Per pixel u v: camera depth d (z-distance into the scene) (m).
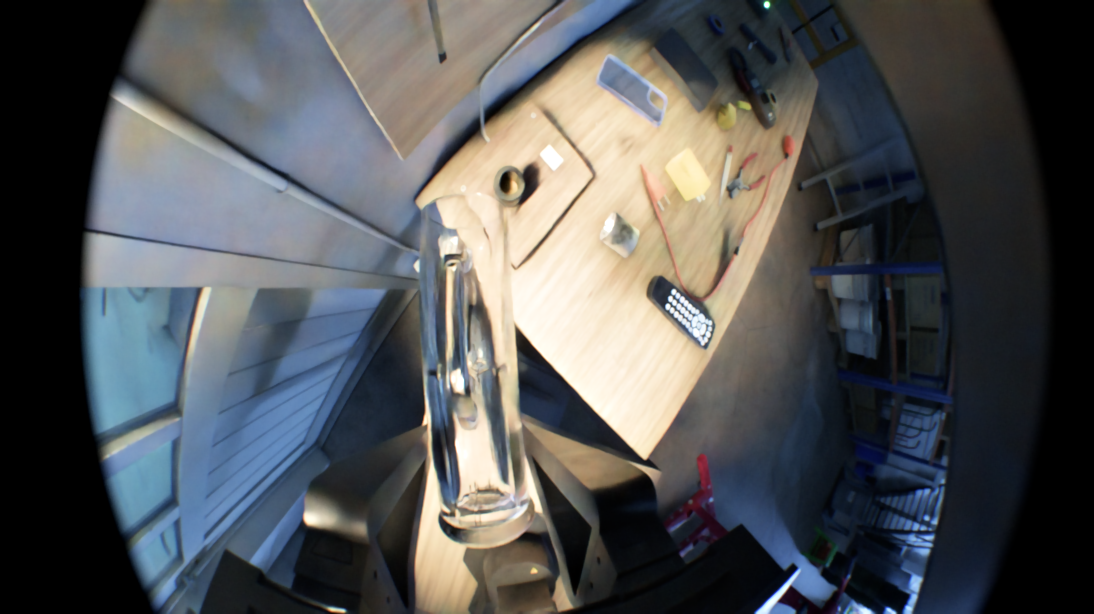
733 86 0.572
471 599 0.415
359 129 0.190
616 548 0.059
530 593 0.347
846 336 1.928
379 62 0.143
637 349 0.496
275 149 0.111
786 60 0.668
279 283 0.188
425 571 0.396
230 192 0.085
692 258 0.527
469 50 0.225
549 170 0.418
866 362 1.859
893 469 2.581
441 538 0.408
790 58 0.683
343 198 0.230
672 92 0.515
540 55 0.397
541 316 0.449
